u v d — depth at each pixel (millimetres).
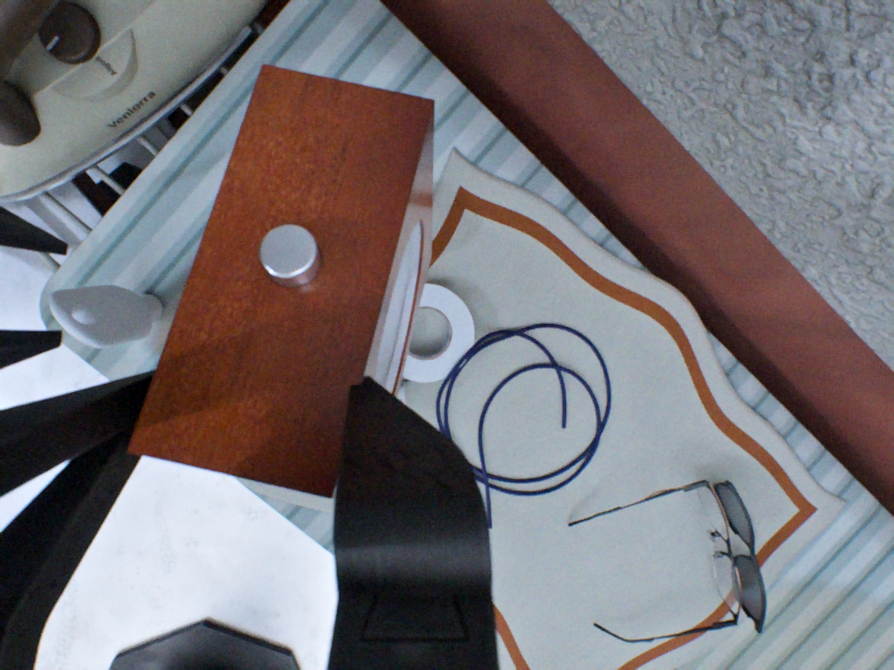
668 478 503
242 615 533
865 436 507
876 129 232
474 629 67
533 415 484
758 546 520
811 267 351
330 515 482
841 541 528
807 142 266
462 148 452
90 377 493
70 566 113
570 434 490
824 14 208
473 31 428
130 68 387
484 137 452
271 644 538
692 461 503
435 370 453
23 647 102
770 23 228
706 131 317
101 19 376
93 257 439
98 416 119
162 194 437
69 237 477
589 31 322
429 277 462
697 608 523
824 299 369
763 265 392
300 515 480
